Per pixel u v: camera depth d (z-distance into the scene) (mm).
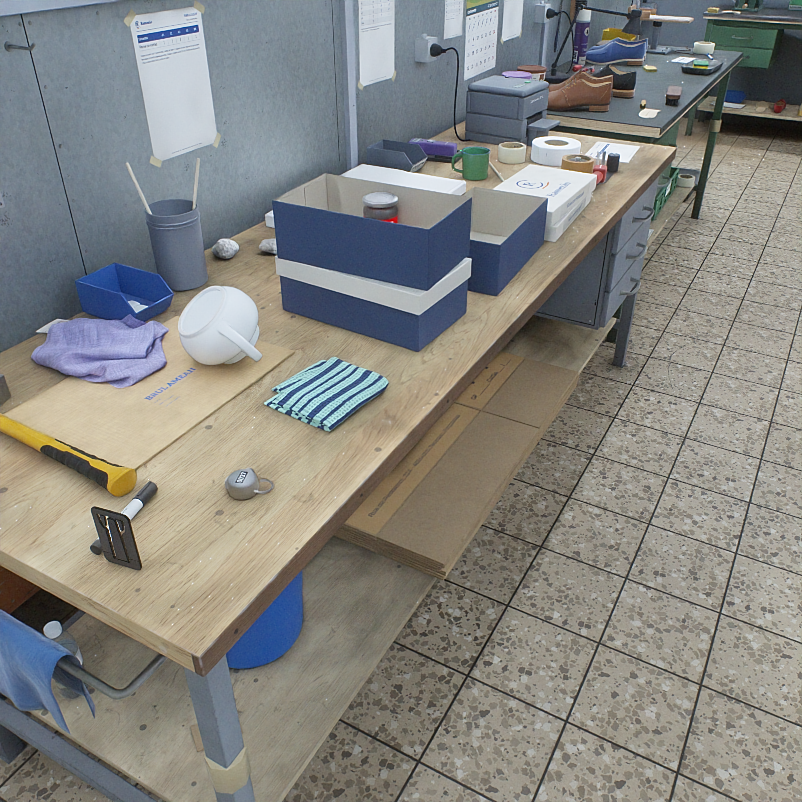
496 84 2578
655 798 1587
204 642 874
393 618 1719
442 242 1378
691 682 1821
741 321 3374
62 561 981
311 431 1220
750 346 3186
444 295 1446
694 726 1725
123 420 1237
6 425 1182
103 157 1574
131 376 1319
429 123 2779
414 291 1376
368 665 1614
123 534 936
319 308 1518
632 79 3024
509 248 1629
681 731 1714
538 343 2781
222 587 944
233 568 971
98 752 1450
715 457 2554
